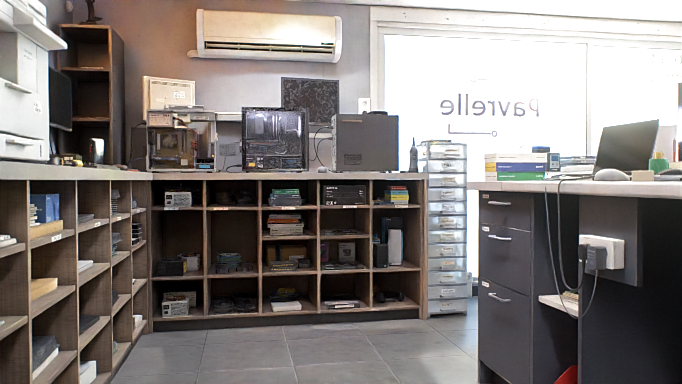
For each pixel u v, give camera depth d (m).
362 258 3.713
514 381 2.139
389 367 2.669
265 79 3.966
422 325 3.435
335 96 3.891
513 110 4.360
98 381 2.247
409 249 3.794
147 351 2.929
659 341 1.766
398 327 3.390
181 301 3.332
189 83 3.766
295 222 3.663
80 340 1.985
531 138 4.394
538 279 2.001
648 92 4.632
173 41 3.845
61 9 3.479
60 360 1.766
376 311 3.551
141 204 3.223
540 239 1.998
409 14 4.138
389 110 4.177
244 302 3.614
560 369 2.025
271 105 3.978
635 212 1.475
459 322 3.505
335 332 3.283
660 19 4.485
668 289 1.768
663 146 2.210
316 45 3.824
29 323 1.446
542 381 2.013
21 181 1.433
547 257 2.005
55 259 1.853
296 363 2.731
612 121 4.577
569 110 4.449
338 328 3.371
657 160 1.830
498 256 2.265
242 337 3.185
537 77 4.391
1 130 1.231
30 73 1.449
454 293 3.709
